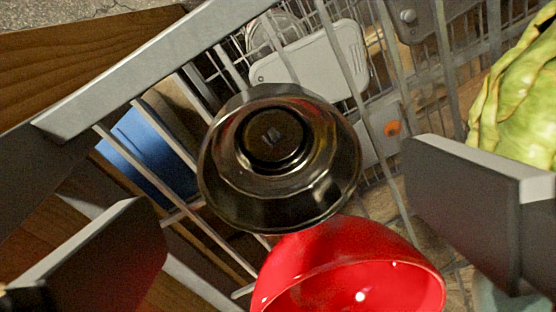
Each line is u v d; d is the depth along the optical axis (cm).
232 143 13.7
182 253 20.6
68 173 13.9
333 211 13.2
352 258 12.4
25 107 20.0
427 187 6.8
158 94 66.0
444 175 5.9
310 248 13.6
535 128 10.2
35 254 14.9
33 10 80.4
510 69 11.3
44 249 15.4
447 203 6.0
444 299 15.2
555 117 9.7
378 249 12.8
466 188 5.2
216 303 23.1
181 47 12.4
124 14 43.3
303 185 15.3
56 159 13.6
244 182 14.9
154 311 19.8
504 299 20.0
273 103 12.9
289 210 14.6
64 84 24.5
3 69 20.1
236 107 9.9
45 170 12.8
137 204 7.4
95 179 16.6
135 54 12.3
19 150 12.3
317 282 21.0
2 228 10.3
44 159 13.1
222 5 11.7
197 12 11.7
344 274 21.0
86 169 16.4
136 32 44.0
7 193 11.0
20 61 21.7
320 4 12.1
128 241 6.7
